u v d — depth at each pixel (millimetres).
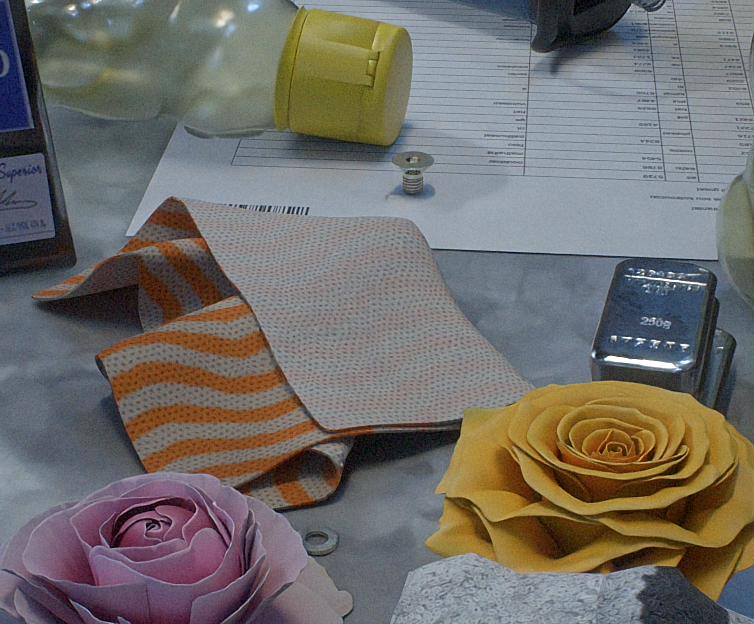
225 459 526
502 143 728
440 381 556
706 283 547
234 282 579
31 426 550
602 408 465
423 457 535
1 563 430
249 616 423
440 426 538
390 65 698
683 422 457
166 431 537
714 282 550
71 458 535
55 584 420
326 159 716
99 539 441
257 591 419
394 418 533
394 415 534
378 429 527
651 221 667
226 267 588
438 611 411
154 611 420
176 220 644
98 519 440
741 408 557
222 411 543
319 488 517
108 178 704
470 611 409
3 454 537
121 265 600
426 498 516
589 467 447
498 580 416
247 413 542
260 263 593
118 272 603
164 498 440
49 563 429
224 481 517
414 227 615
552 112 755
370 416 531
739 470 451
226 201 683
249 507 458
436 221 668
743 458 455
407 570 488
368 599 477
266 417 539
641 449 454
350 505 514
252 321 564
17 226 617
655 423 459
